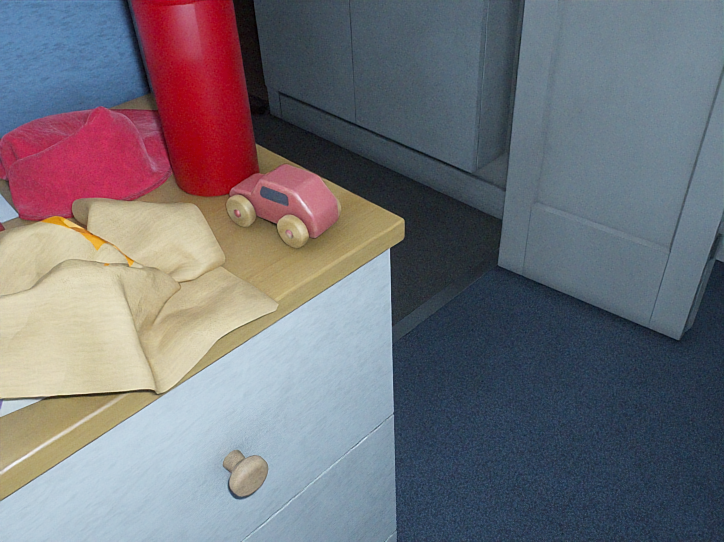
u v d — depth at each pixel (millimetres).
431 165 2025
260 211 566
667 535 1178
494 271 1751
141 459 482
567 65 1371
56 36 718
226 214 594
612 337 1551
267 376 544
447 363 1509
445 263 1785
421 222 1935
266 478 605
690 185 1325
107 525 486
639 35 1254
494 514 1221
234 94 575
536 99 1441
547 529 1195
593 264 1564
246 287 507
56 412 428
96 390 407
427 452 1329
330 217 549
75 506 456
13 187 617
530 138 1499
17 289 464
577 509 1222
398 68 1757
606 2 1261
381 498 793
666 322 1519
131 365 411
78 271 411
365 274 582
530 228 1627
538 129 1475
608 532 1186
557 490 1253
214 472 548
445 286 1713
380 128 1916
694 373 1458
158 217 513
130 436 465
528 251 1667
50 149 599
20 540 435
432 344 1557
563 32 1342
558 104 1427
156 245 508
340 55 1894
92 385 407
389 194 2056
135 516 503
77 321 407
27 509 429
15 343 394
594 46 1317
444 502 1243
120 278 425
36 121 646
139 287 445
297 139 2353
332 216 551
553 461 1302
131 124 636
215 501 565
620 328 1572
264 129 2421
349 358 619
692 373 1459
